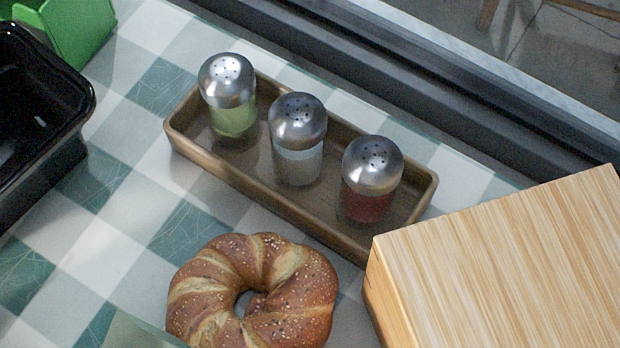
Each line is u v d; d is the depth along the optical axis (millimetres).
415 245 388
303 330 442
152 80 552
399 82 779
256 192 489
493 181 514
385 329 436
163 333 437
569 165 736
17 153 529
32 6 580
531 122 742
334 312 480
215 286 457
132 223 507
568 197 397
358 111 538
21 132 536
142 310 483
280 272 462
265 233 477
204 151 491
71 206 513
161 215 509
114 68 558
